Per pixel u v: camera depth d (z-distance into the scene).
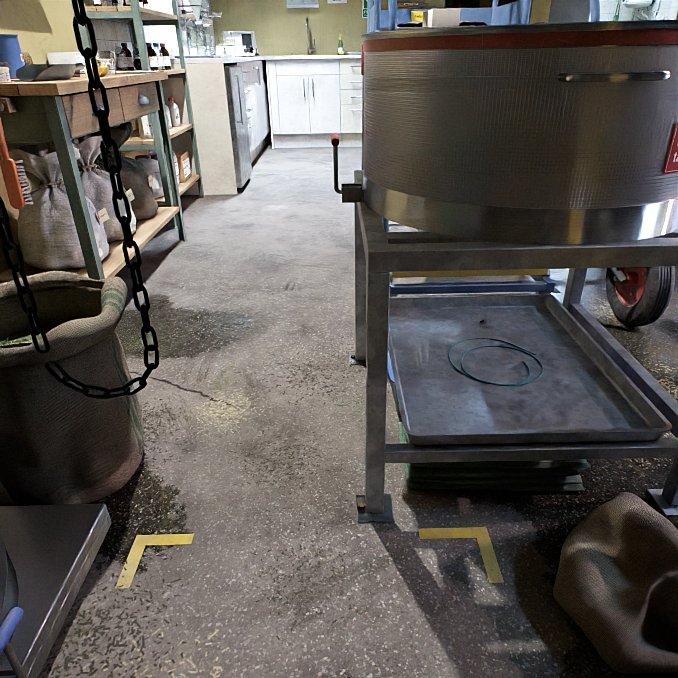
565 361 1.430
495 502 1.234
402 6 5.735
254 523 1.189
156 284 2.448
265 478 1.315
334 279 2.469
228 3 5.760
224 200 3.851
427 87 0.905
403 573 1.070
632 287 1.977
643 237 0.943
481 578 1.057
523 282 1.911
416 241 0.978
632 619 0.894
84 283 1.311
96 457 1.167
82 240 1.861
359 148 5.860
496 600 1.015
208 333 2.008
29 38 2.323
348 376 1.724
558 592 0.985
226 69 3.647
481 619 0.981
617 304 2.036
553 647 0.934
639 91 0.816
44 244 1.979
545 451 1.124
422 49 0.887
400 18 2.513
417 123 0.944
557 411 1.233
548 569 1.073
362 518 1.189
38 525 1.081
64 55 2.428
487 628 0.966
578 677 0.890
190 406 1.590
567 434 1.120
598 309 2.139
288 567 1.086
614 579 0.980
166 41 4.204
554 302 1.695
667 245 0.916
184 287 2.411
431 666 0.908
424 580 1.055
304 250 2.842
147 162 3.152
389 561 1.095
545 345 1.509
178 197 2.896
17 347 1.014
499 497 1.247
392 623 0.977
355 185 1.229
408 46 0.906
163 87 3.673
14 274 0.567
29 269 2.069
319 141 5.956
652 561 0.985
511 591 1.031
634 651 0.871
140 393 1.656
